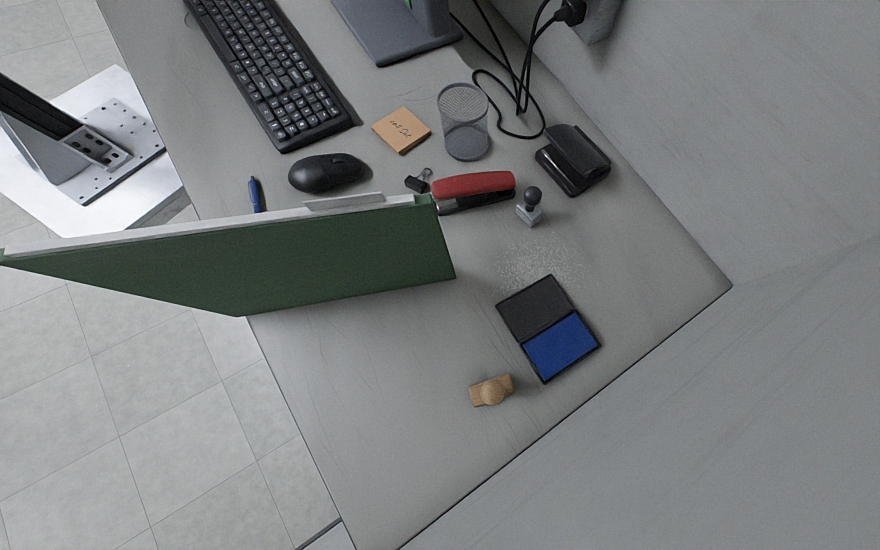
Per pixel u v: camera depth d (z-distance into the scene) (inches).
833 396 6.96
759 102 15.07
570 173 22.44
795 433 6.67
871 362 7.19
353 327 18.09
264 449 40.05
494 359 18.45
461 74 24.95
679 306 20.89
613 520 7.71
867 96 12.04
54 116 26.61
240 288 13.96
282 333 17.55
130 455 38.29
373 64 24.23
